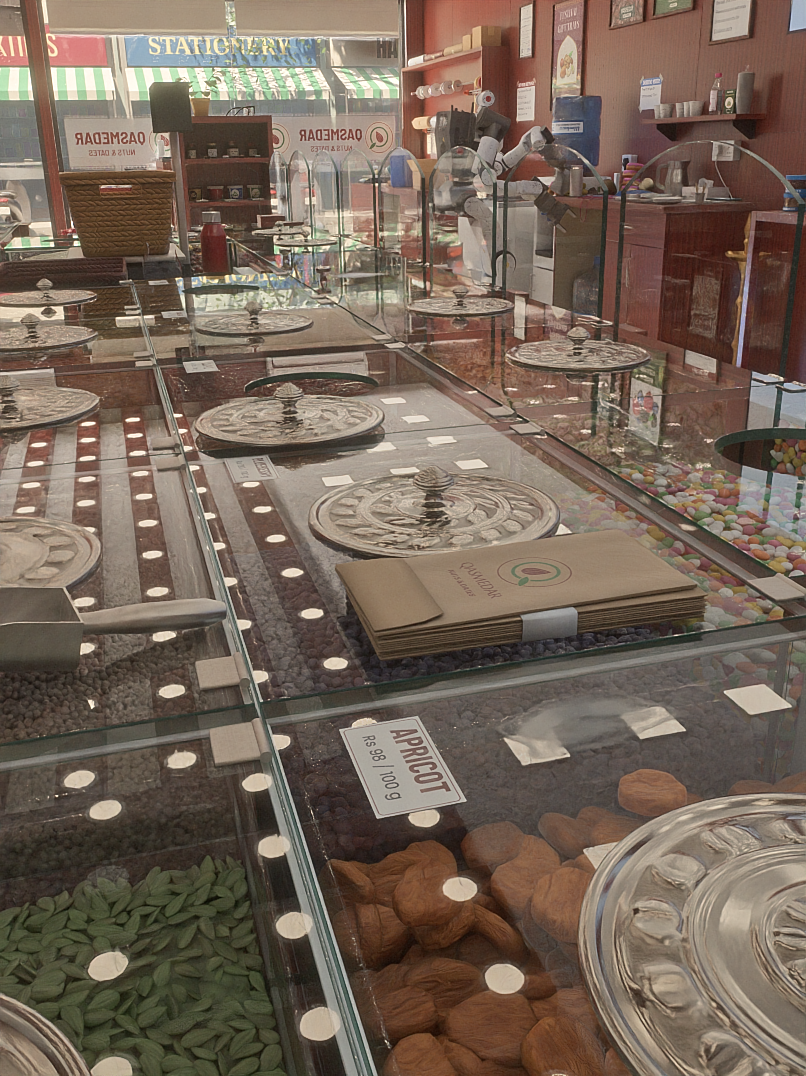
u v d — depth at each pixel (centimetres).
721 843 33.5
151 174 227.8
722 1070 25.4
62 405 93.9
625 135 552.4
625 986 28.1
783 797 35.9
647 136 530.7
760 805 35.7
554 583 51.0
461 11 766.2
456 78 788.1
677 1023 26.8
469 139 491.0
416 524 62.2
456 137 493.5
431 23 834.5
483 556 54.5
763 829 34.4
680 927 30.0
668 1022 26.9
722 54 460.2
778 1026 26.5
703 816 35.2
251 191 641.2
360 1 834.2
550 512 64.6
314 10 826.5
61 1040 26.6
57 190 820.7
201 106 606.4
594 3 568.2
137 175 227.1
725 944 29.2
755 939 29.3
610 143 569.5
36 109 797.7
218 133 634.0
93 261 220.1
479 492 67.7
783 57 420.4
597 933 30.0
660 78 511.8
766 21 428.1
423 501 64.9
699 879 31.9
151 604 48.8
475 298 155.7
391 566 52.9
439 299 154.8
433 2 823.8
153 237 235.0
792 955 28.6
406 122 876.7
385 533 61.3
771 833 34.1
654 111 521.2
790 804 35.7
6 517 65.3
